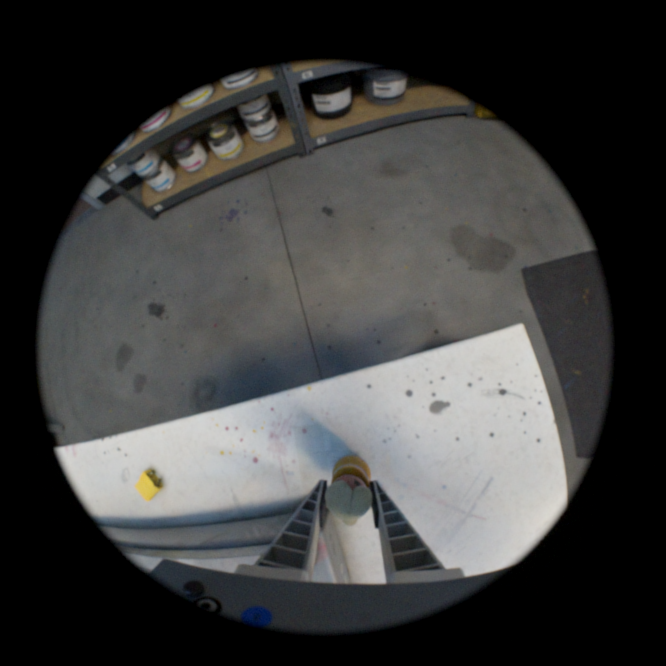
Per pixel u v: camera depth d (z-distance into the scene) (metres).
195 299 1.236
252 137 1.196
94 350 1.305
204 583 0.059
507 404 0.173
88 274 1.404
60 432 1.282
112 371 1.262
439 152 1.152
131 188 1.450
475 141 1.133
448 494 0.170
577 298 0.950
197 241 1.287
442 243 1.085
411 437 0.180
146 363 1.231
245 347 1.156
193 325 1.216
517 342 0.178
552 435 0.164
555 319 0.957
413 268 1.089
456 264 1.062
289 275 1.174
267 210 1.246
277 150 1.184
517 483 0.163
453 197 1.107
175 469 0.204
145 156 1.038
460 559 0.161
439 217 1.104
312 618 0.050
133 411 1.206
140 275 1.320
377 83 1.000
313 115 1.184
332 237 1.169
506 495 0.163
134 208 1.415
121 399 1.228
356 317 1.097
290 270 1.177
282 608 0.053
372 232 1.142
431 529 0.168
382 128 1.222
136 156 1.002
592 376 0.896
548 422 0.166
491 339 0.181
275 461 0.193
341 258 1.146
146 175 1.129
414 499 0.173
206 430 0.205
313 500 0.142
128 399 1.220
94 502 0.214
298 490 0.187
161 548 0.156
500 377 0.176
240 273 1.216
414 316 1.059
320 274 1.151
